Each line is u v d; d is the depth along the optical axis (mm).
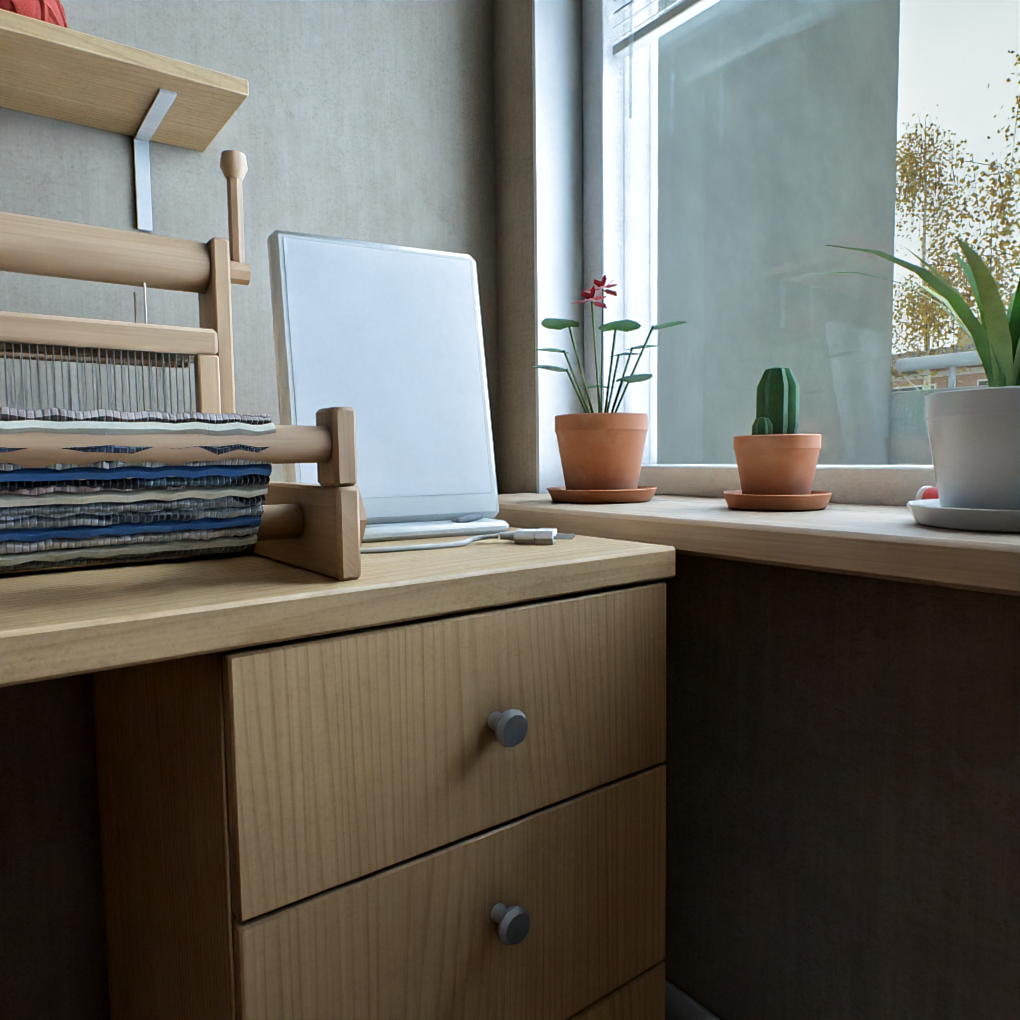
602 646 654
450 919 570
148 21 976
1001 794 717
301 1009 501
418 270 874
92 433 436
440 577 549
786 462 818
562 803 637
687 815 1036
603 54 1230
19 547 453
